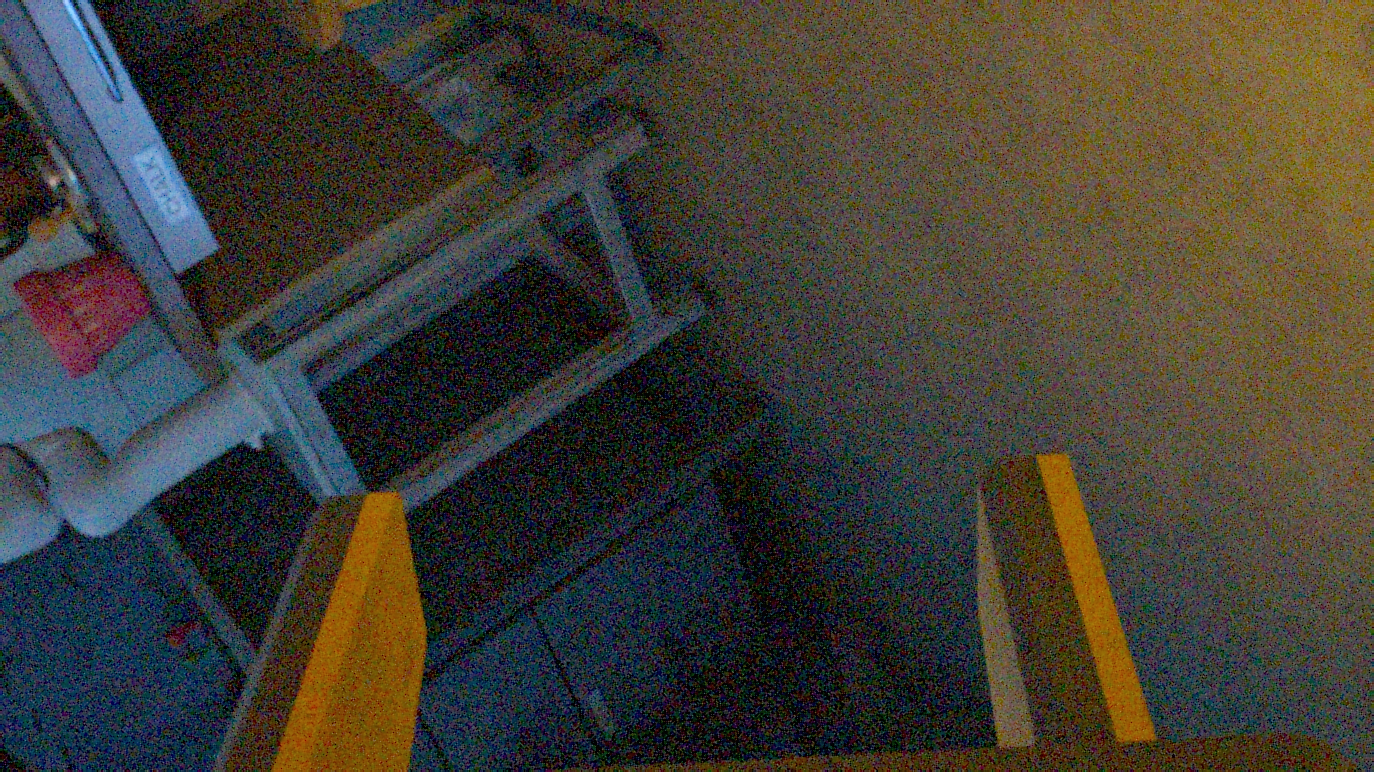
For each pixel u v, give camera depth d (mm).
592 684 3313
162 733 3730
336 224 2637
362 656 187
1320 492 1979
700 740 3564
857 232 2569
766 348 3121
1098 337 2183
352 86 2846
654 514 3234
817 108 2455
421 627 216
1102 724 162
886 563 3228
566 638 3218
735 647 3488
